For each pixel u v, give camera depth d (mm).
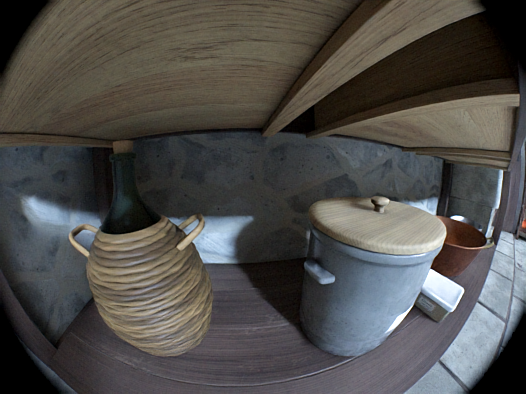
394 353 142
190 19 54
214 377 152
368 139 502
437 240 117
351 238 166
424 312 203
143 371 114
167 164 482
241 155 514
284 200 560
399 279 135
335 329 186
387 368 116
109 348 121
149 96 151
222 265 540
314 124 467
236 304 361
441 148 333
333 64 87
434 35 51
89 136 227
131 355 137
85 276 278
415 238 131
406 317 219
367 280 156
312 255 249
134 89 122
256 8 53
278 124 299
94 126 184
